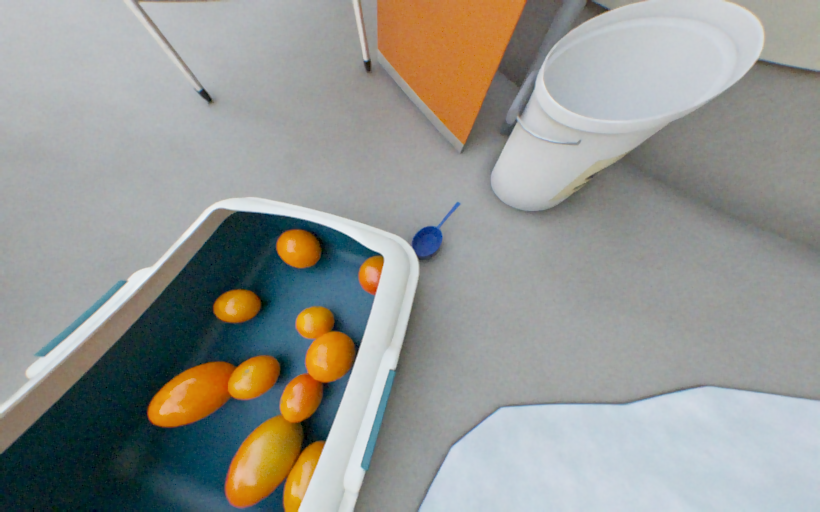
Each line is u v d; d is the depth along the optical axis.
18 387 0.359
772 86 0.318
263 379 0.288
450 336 0.337
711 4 0.279
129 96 0.574
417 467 0.285
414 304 0.359
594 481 0.271
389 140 0.497
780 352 0.314
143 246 0.432
